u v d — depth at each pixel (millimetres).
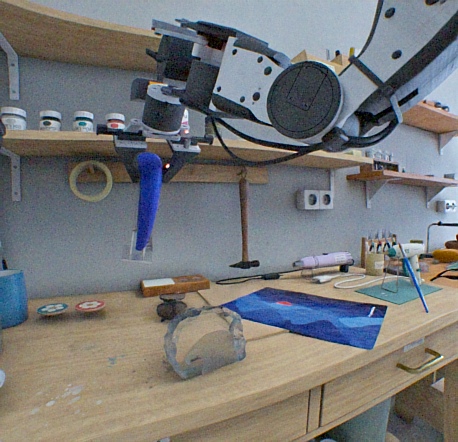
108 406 252
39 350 359
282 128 188
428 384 951
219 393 280
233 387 290
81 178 619
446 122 1094
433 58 134
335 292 636
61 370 312
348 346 370
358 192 1021
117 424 228
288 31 864
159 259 726
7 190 567
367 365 389
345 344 375
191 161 749
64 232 625
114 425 227
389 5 141
